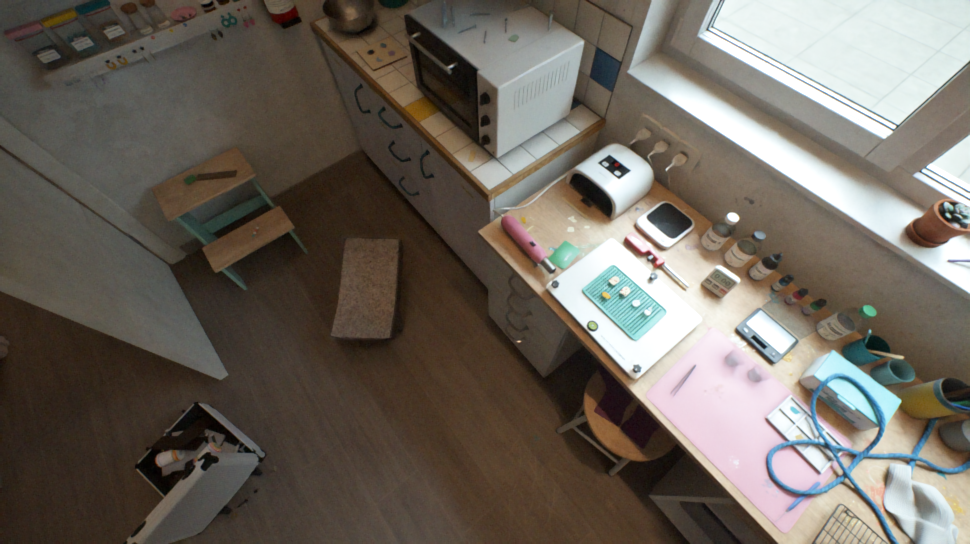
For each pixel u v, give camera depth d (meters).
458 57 1.131
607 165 1.238
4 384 1.837
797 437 0.952
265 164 2.067
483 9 1.233
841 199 0.965
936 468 0.909
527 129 1.278
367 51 1.594
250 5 1.477
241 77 1.715
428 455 1.656
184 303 1.941
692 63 1.190
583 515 1.544
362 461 1.651
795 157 1.031
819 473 0.919
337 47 1.621
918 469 0.920
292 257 2.123
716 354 1.054
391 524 1.544
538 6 1.340
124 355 1.889
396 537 1.524
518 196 1.396
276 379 1.819
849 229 0.974
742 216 1.188
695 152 1.181
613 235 1.238
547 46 1.139
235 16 1.471
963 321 0.894
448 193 1.582
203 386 1.812
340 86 1.954
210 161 1.834
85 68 1.315
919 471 0.918
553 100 1.257
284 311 1.977
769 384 1.015
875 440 0.904
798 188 1.000
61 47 1.316
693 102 1.136
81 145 1.531
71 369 1.863
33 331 1.957
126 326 1.332
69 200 1.591
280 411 1.752
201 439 1.592
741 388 1.012
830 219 0.996
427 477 1.618
